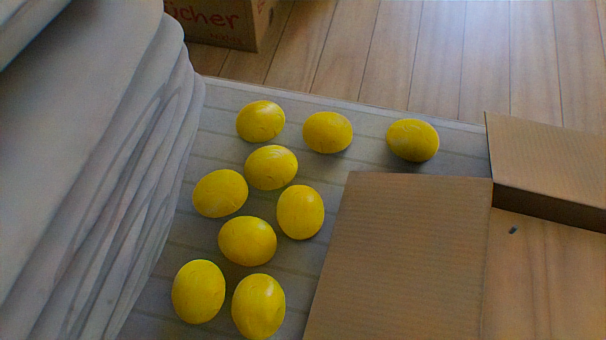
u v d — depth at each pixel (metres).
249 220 0.577
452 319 0.462
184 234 0.627
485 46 1.384
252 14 1.246
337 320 0.506
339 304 0.517
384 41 1.400
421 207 0.550
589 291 0.491
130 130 0.425
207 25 1.323
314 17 1.464
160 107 0.483
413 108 1.256
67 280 0.376
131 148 0.424
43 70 0.379
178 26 0.523
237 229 0.569
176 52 0.504
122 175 0.433
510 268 0.506
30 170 0.340
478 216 0.518
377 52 1.375
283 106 0.747
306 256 0.607
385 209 0.567
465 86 1.298
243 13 1.249
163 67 0.482
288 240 0.620
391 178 0.591
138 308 0.573
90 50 0.409
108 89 0.398
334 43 1.398
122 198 0.426
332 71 1.335
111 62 0.410
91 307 0.404
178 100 0.551
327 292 0.531
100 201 0.386
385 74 1.326
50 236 0.353
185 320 0.531
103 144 0.403
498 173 0.557
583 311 0.480
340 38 1.410
